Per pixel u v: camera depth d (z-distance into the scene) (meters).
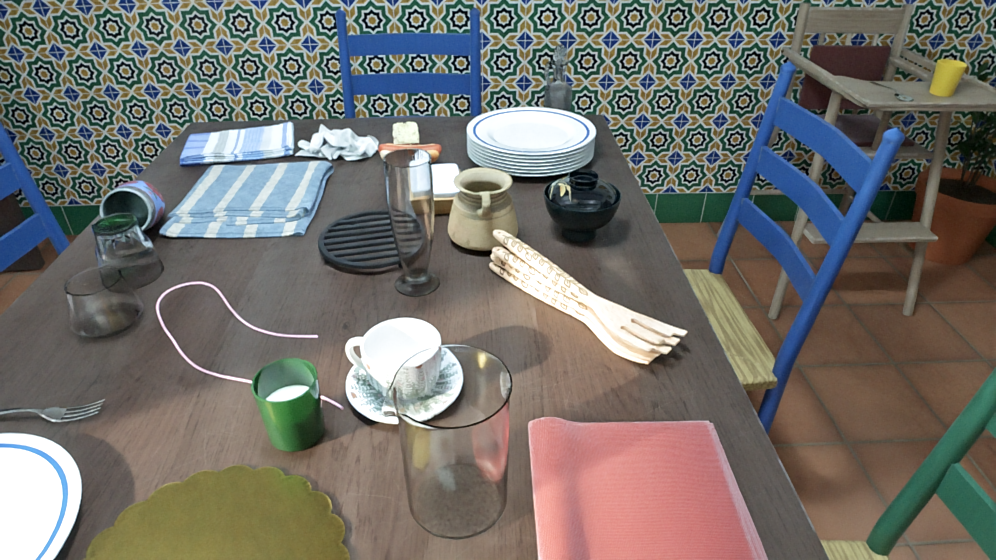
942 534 1.407
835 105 1.782
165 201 1.166
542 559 0.538
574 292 0.846
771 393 1.224
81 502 0.620
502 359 0.797
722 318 1.351
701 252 2.425
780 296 2.034
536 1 2.122
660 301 0.896
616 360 0.793
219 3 2.096
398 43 1.731
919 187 2.311
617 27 2.176
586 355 0.802
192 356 0.804
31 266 2.337
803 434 1.664
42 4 2.075
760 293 2.199
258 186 1.173
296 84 2.258
